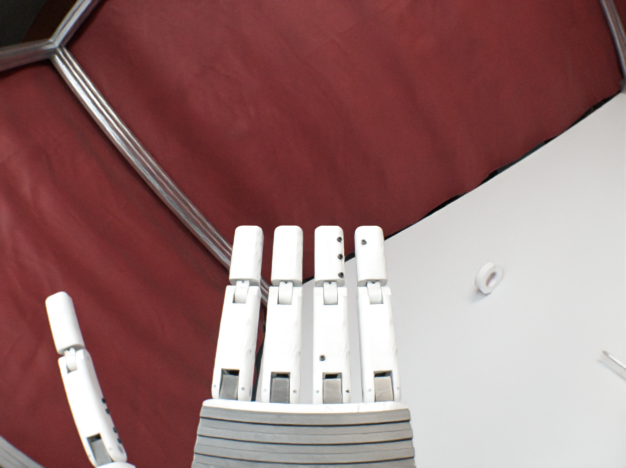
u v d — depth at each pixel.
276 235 0.160
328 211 0.840
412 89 0.662
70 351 0.113
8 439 0.217
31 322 0.350
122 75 0.663
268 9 0.581
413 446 0.093
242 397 0.114
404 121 0.710
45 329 0.370
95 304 0.480
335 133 0.723
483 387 0.403
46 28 1.504
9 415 0.241
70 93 0.631
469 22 0.566
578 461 0.210
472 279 0.576
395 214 0.822
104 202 0.611
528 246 0.533
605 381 0.261
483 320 0.494
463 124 0.704
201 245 0.857
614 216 0.413
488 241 0.616
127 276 0.574
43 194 0.469
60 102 0.584
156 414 0.466
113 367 0.453
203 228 0.806
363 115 0.696
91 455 0.083
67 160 0.556
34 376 0.310
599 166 0.508
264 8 0.580
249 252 0.155
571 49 0.564
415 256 0.733
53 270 0.432
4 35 1.252
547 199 0.572
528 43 0.569
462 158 0.730
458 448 0.352
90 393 0.102
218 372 0.119
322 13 0.591
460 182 0.766
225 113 0.711
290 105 0.699
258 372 1.966
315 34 0.611
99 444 0.089
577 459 0.213
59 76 0.608
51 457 0.261
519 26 0.552
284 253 0.154
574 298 0.391
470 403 0.398
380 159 0.745
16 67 0.464
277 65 0.649
